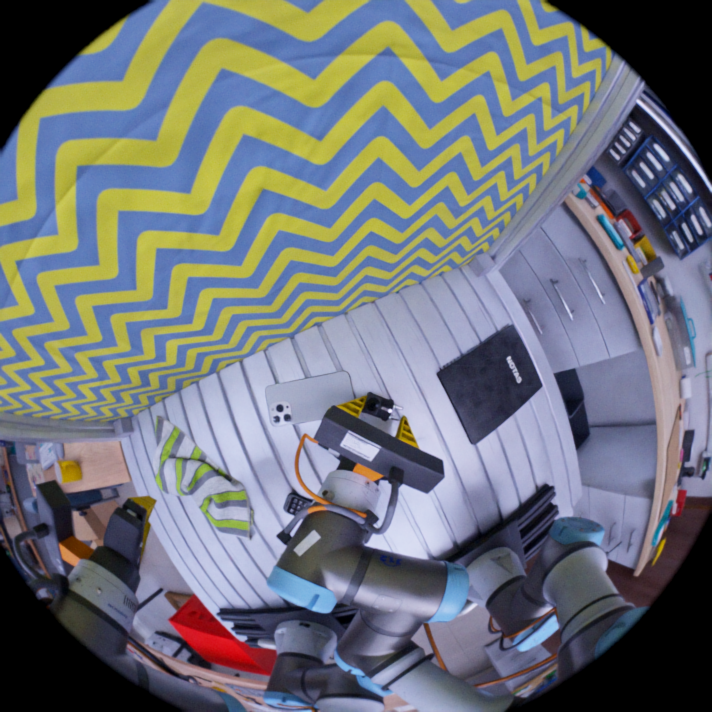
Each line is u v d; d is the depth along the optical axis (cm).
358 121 9.6
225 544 28.9
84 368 14.7
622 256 30.3
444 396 36.1
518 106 8.1
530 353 37.7
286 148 10.0
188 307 19.0
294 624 20.0
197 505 29.0
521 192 22.0
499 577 18.1
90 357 14.4
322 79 6.2
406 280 38.0
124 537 7.9
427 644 58.7
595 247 36.4
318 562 12.2
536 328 76.5
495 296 40.7
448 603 8.3
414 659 5.5
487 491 31.3
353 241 22.2
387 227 22.1
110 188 5.5
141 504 12.2
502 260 36.8
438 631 63.7
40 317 6.3
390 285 37.2
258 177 11.2
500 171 17.1
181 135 5.9
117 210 7.0
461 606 7.9
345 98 7.7
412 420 35.2
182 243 12.5
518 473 31.7
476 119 10.2
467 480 32.2
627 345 33.9
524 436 33.6
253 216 14.0
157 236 10.6
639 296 26.4
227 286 19.6
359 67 5.7
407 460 17.4
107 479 31.8
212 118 6.0
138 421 35.1
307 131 9.3
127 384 23.7
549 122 9.0
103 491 88.0
